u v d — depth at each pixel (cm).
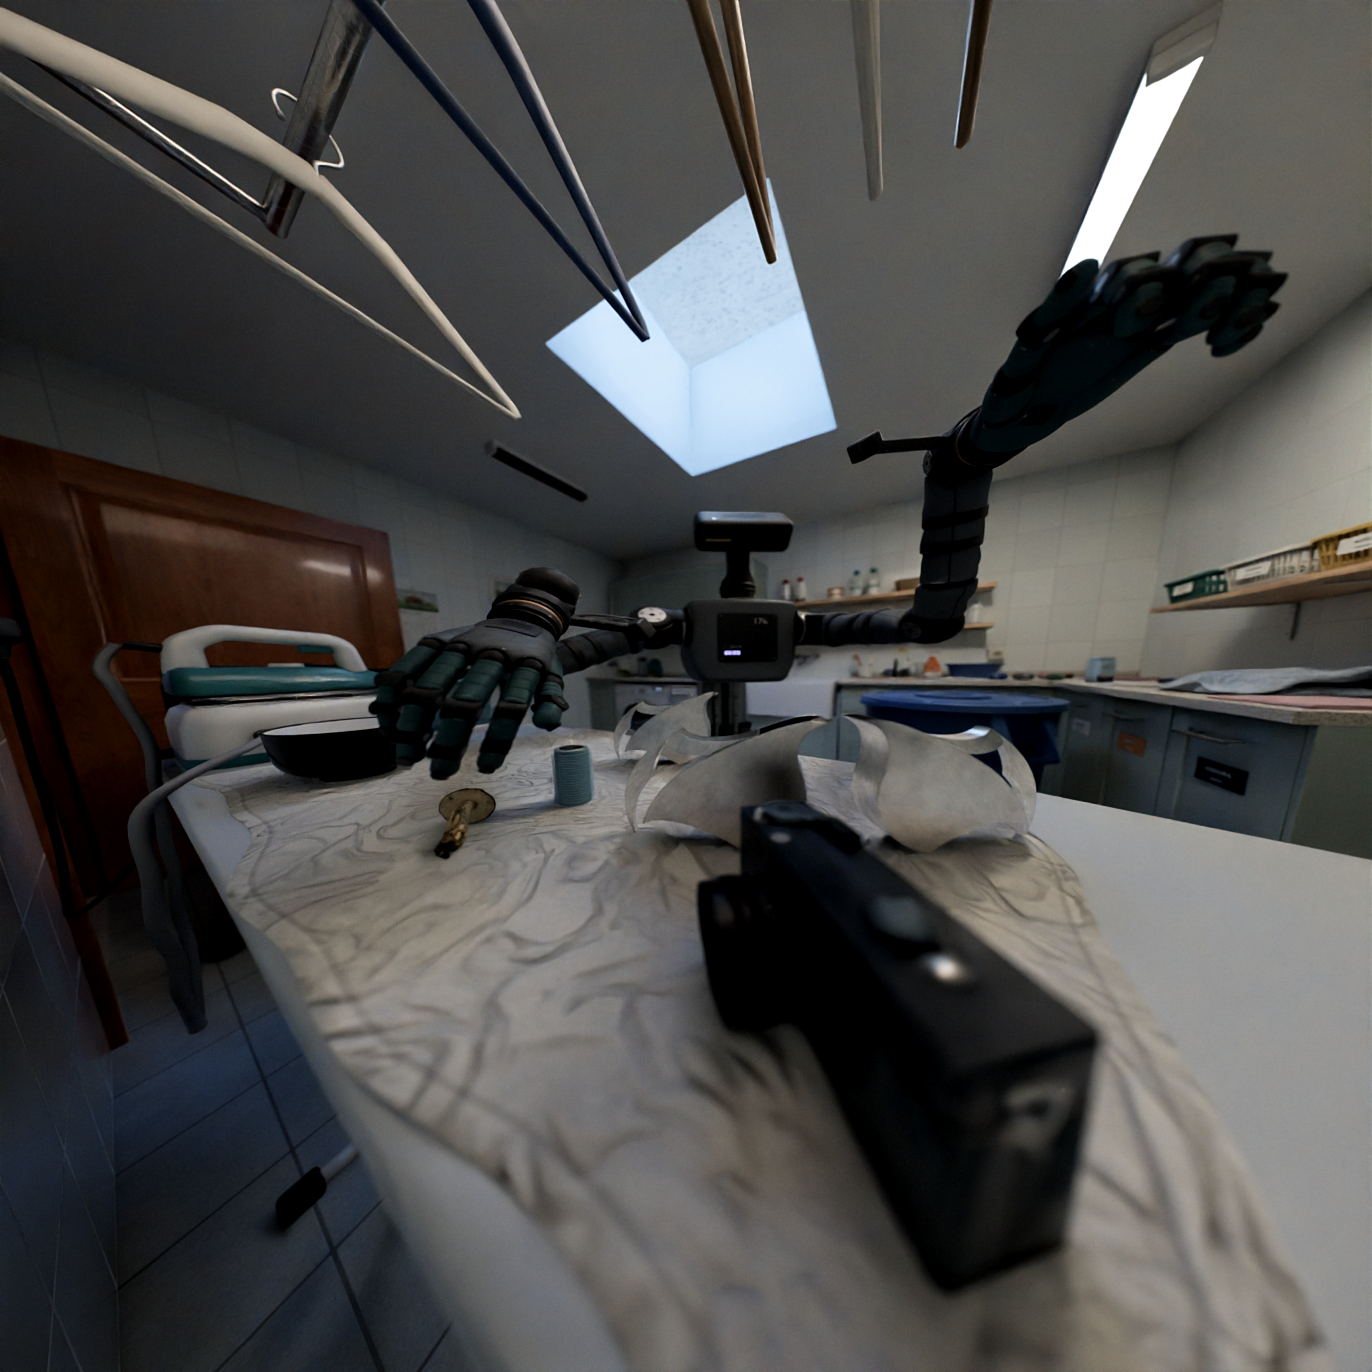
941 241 93.1
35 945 49.9
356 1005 11.8
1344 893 16.8
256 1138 59.1
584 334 134.5
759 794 20.3
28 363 118.7
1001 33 62.4
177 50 62.8
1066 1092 6.0
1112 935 14.5
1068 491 202.0
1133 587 194.8
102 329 113.4
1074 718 154.5
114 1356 39.3
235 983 88.6
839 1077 8.9
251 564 147.6
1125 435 174.7
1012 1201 6.1
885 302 108.6
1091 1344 5.8
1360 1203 7.3
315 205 84.0
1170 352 127.8
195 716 41.8
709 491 224.7
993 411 24.7
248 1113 62.4
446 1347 40.6
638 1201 7.4
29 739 40.2
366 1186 53.4
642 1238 6.9
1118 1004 11.5
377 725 43.7
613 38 62.3
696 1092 9.3
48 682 113.5
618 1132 8.5
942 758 19.8
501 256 95.0
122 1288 44.8
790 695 241.3
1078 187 82.8
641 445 177.0
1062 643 212.3
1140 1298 6.2
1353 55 65.2
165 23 60.2
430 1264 7.1
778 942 10.1
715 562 318.7
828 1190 7.5
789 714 244.1
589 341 136.7
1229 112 71.8
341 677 57.3
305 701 50.7
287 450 168.8
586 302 107.3
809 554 277.3
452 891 17.8
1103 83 67.9
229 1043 74.3
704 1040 10.6
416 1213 7.7
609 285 102.6
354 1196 52.4
